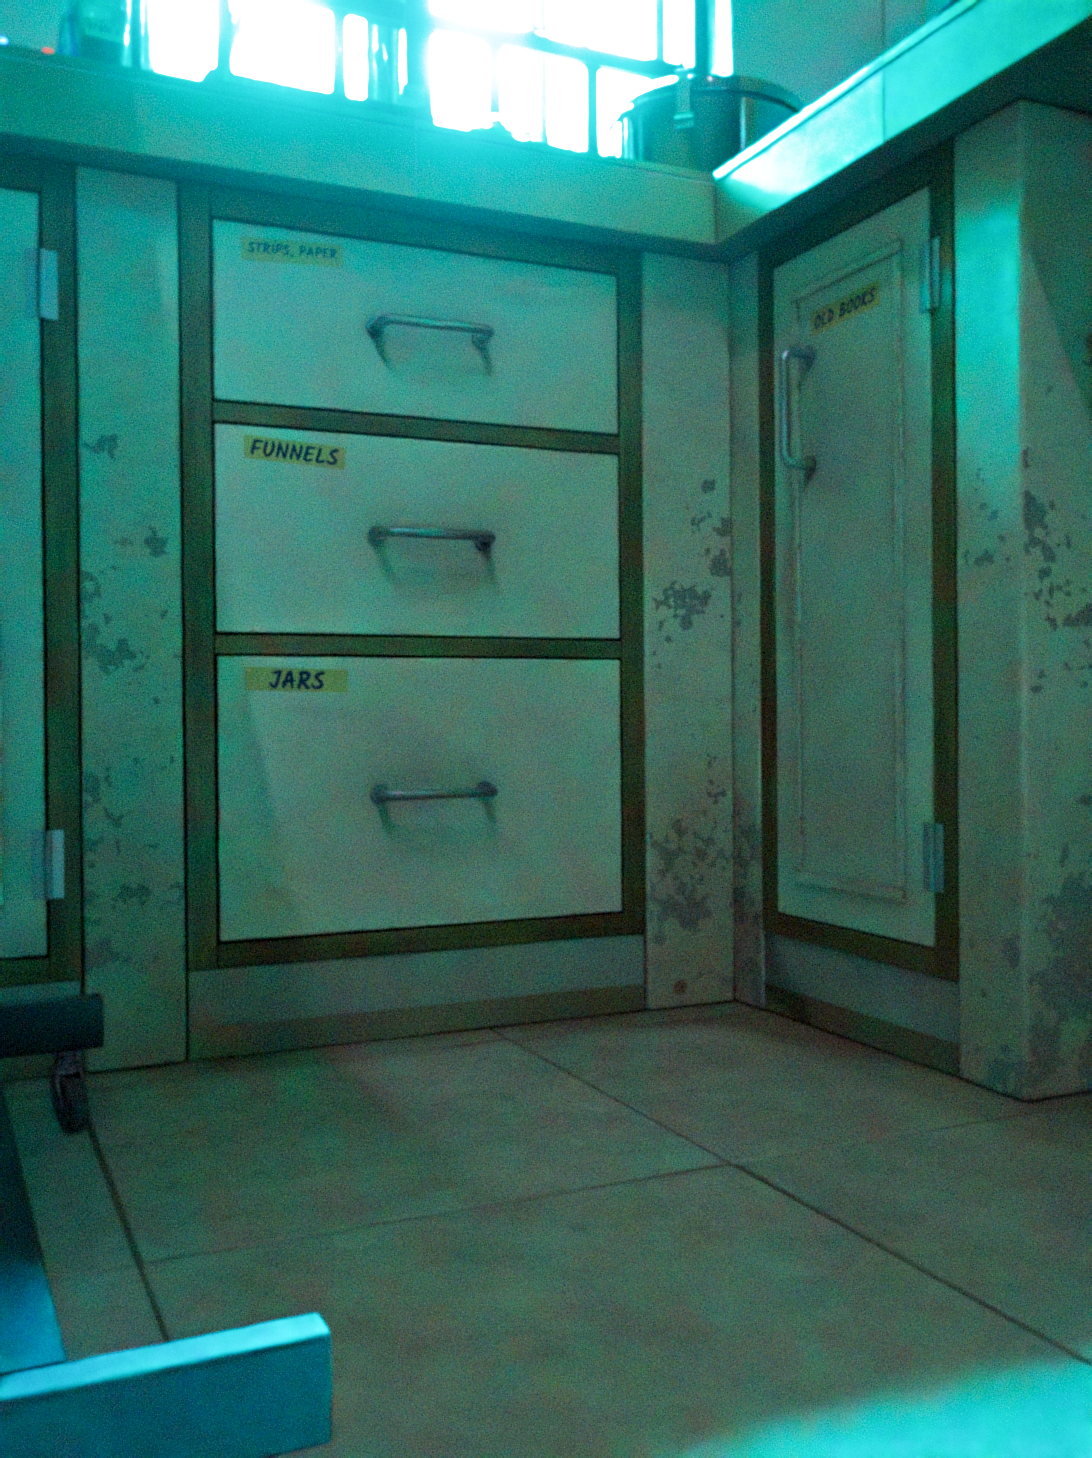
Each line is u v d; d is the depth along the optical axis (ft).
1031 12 3.265
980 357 3.667
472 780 4.407
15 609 3.831
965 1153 3.153
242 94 3.929
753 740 4.709
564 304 4.539
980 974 3.692
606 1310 2.338
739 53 6.938
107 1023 3.938
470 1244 2.635
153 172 3.977
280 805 4.146
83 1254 2.603
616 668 4.624
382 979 4.296
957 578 3.763
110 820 3.940
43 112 3.705
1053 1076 3.580
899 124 3.715
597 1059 4.043
